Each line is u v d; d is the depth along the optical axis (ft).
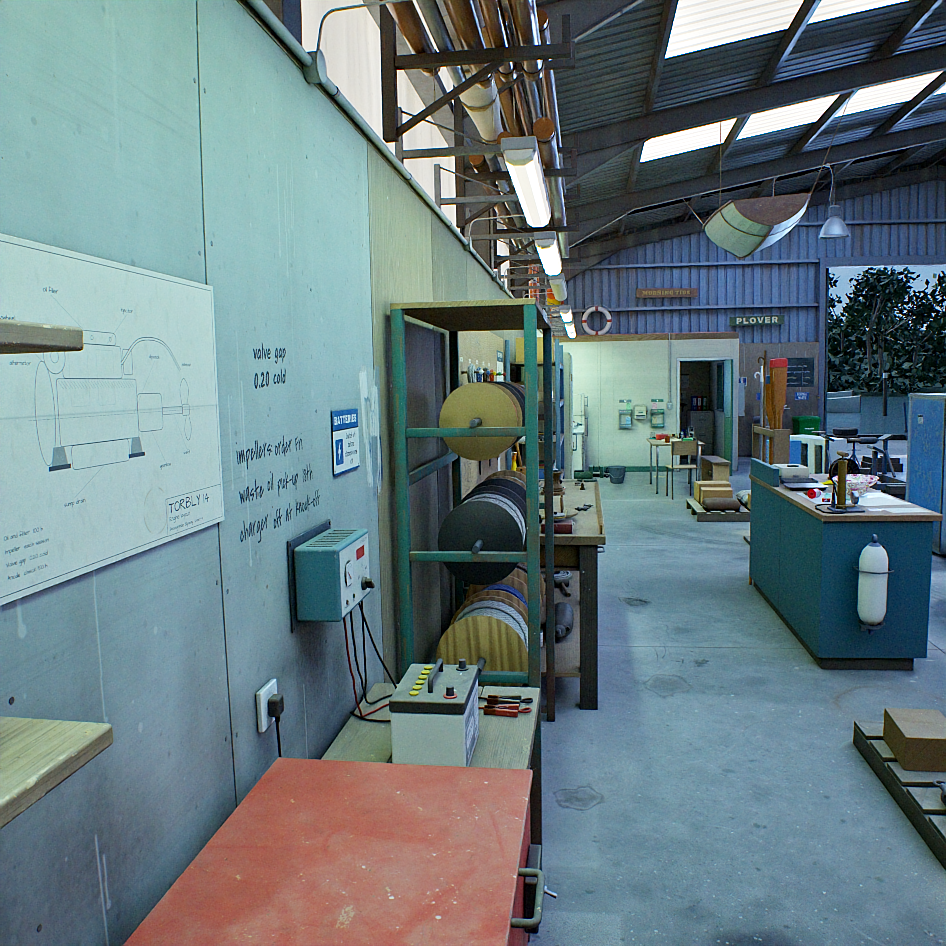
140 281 3.894
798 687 14.041
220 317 4.806
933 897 8.102
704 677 14.673
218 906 3.677
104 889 3.547
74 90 3.373
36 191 3.144
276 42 5.654
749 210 32.538
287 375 5.900
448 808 4.552
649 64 26.753
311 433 6.416
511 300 8.527
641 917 8.020
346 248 7.370
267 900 3.724
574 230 20.203
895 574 14.425
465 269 14.701
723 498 31.359
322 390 6.689
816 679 14.389
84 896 3.399
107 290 3.617
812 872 8.657
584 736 12.332
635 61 26.239
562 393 24.691
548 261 17.596
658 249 56.861
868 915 7.882
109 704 3.633
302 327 6.217
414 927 3.522
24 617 3.076
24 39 3.046
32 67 3.099
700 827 9.666
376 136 8.083
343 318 7.277
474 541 9.195
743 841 9.326
